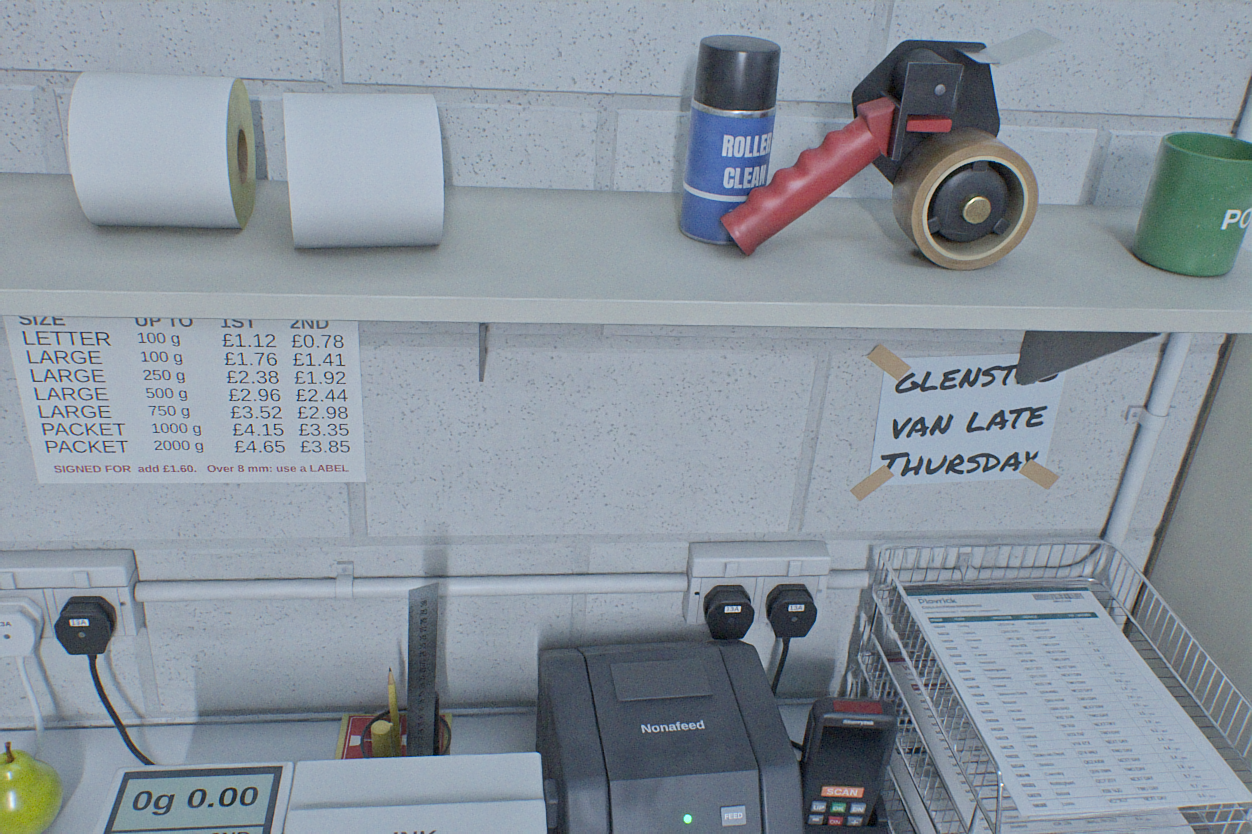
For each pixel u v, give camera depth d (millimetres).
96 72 824
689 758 1008
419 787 925
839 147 848
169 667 1208
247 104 879
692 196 898
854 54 976
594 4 931
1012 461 1204
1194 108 1036
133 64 911
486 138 974
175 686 1221
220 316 770
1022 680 1100
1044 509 1243
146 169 802
